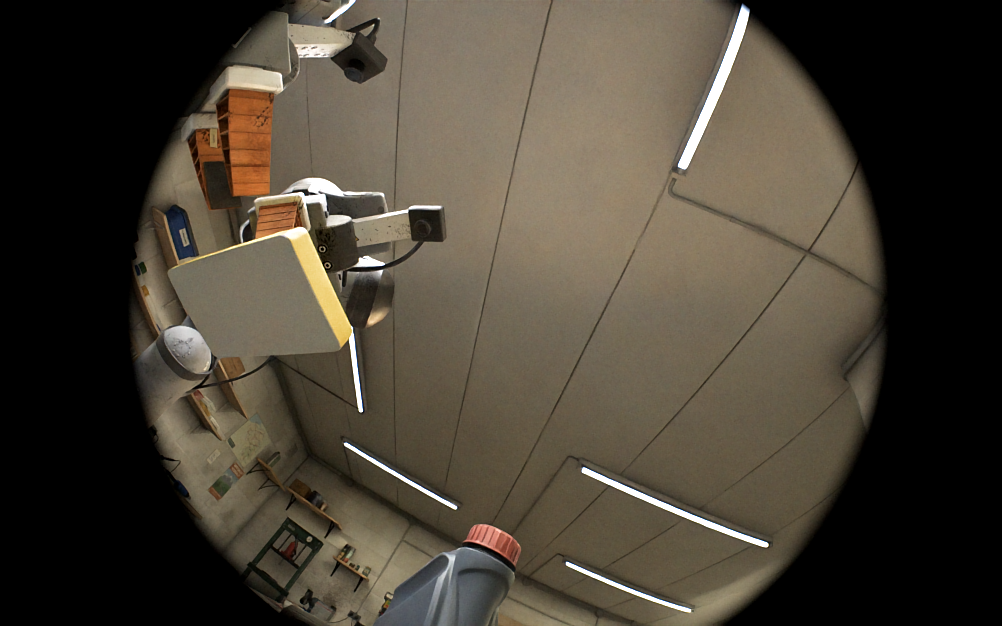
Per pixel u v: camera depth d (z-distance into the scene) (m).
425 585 0.334
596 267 1.475
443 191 1.566
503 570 0.324
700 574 2.511
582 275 1.521
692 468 1.889
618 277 1.460
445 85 1.302
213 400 2.679
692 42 0.935
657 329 1.518
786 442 1.549
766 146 1.004
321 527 3.849
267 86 0.163
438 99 1.344
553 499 2.642
